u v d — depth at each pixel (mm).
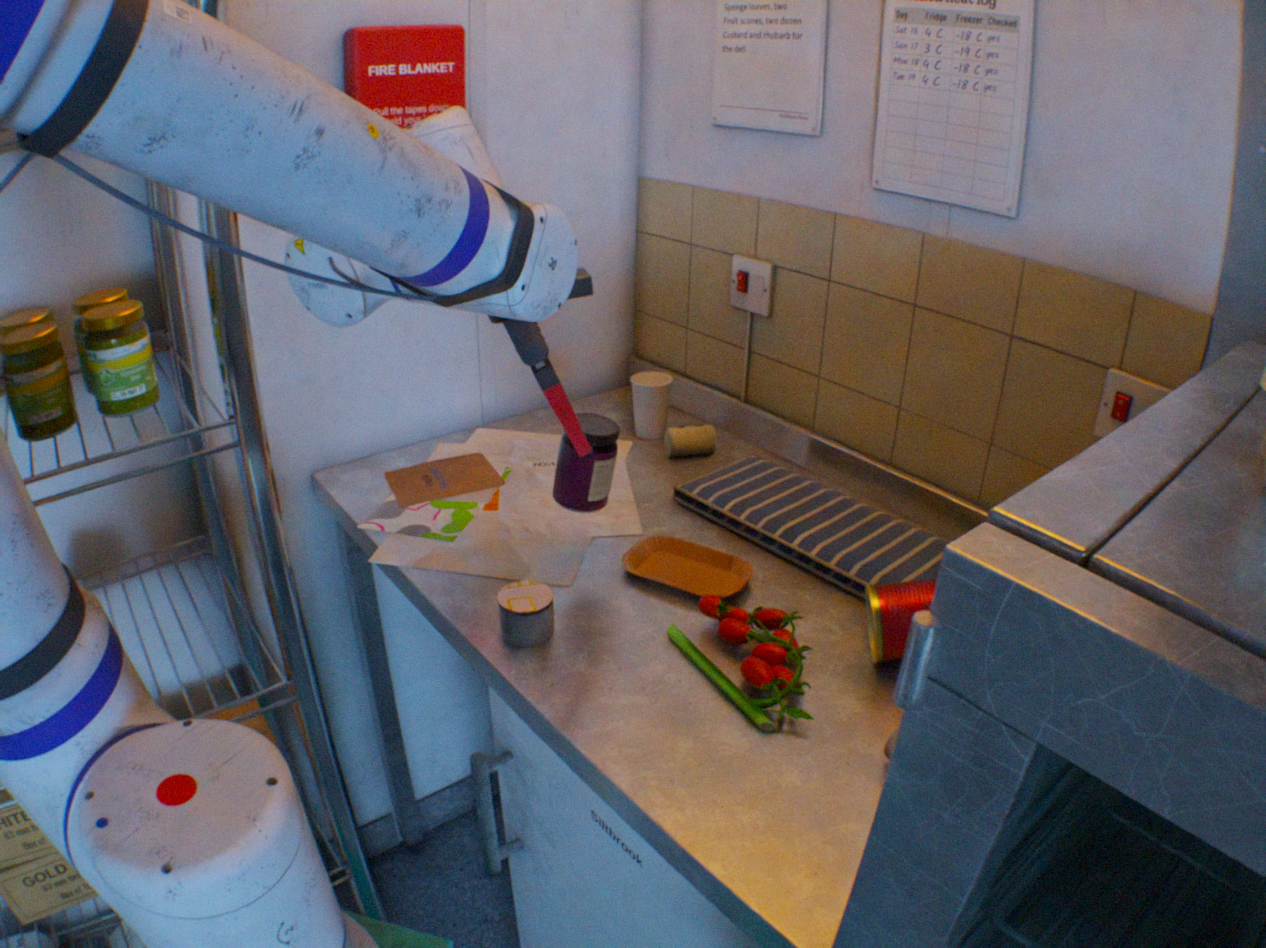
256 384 754
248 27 947
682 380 1494
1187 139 733
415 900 1559
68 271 920
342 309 716
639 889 878
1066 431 965
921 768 394
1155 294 826
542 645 911
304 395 1218
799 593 1012
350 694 1475
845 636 936
